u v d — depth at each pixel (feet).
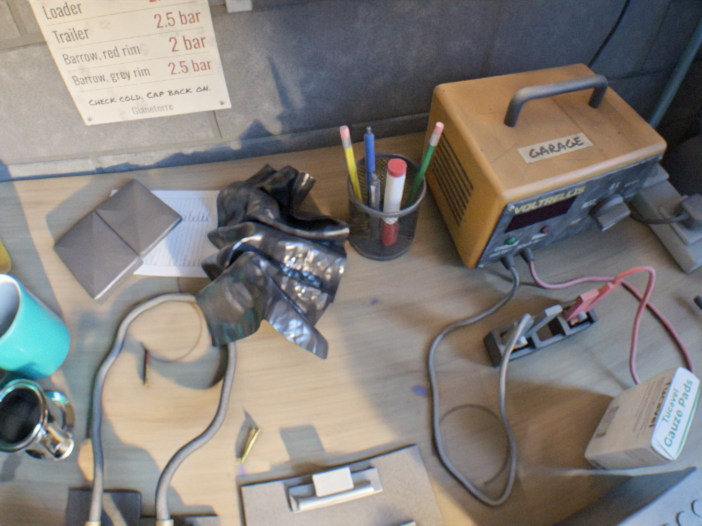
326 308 1.137
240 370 1.003
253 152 1.810
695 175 1.638
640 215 1.377
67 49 1.299
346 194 1.590
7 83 1.331
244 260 1.121
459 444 0.808
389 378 0.985
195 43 1.407
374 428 0.864
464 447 0.799
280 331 0.958
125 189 1.523
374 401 0.929
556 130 1.171
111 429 0.808
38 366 0.854
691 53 1.688
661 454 0.501
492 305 1.156
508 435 0.782
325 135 1.832
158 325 1.104
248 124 1.707
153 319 1.120
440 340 1.074
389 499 0.696
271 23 1.445
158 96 1.507
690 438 0.678
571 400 0.859
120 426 0.820
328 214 1.508
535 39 1.750
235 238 1.308
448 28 1.612
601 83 1.175
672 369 0.653
